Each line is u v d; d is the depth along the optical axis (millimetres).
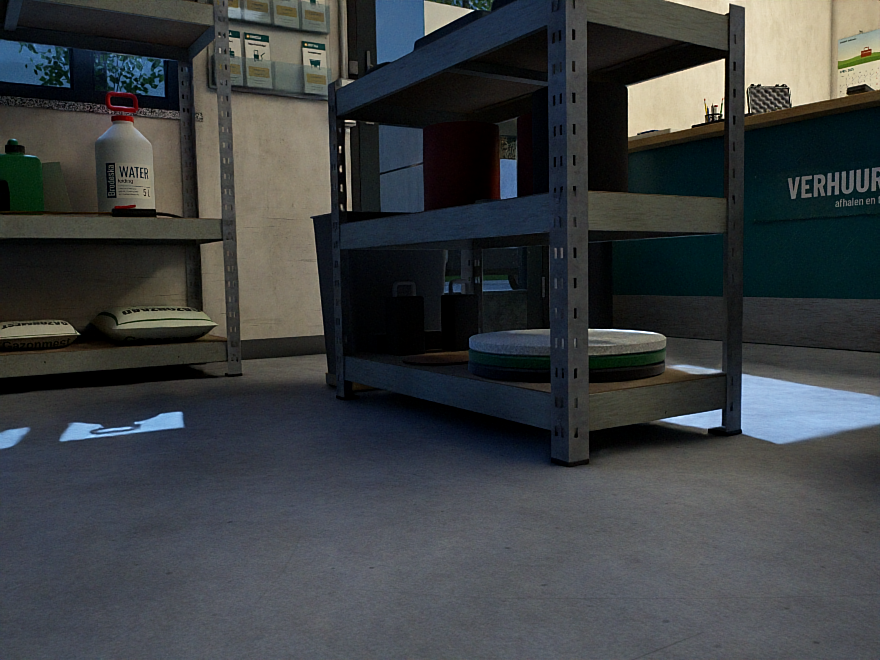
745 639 683
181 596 800
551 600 774
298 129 3159
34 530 1020
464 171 1719
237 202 3044
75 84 2805
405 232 1721
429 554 908
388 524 1020
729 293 1493
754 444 1438
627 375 1449
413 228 1691
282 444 1520
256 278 3102
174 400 2096
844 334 3007
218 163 2996
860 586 790
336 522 1032
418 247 2177
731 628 704
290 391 2220
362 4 3276
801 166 3119
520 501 1111
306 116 3174
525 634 702
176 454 1450
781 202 3200
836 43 5020
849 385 2123
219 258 3019
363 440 1542
